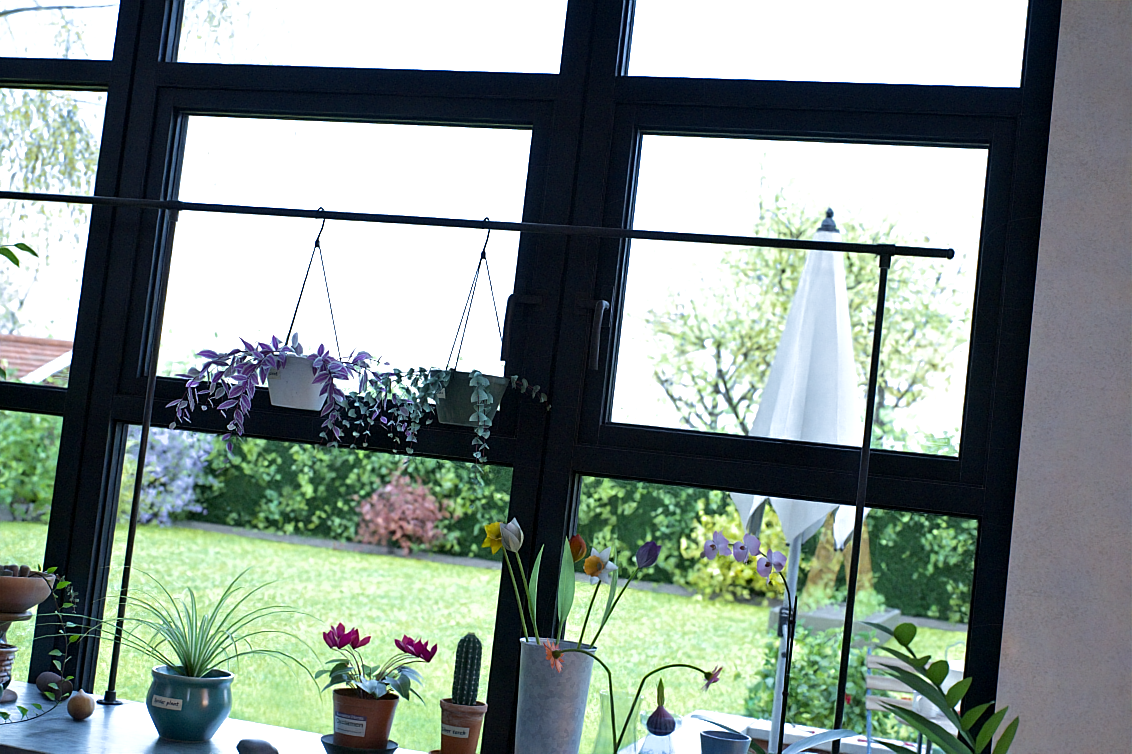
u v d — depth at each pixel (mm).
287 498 25044
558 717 2387
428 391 2501
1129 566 2162
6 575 2661
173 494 24226
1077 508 2190
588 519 23596
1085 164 2232
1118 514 2173
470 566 23373
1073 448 2199
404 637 2657
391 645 12273
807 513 5205
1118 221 2211
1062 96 2251
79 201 2889
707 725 6141
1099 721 2154
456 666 2549
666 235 2545
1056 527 2196
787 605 5374
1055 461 2205
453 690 2546
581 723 2419
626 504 23186
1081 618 2174
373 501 23505
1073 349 2213
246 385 2584
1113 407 2189
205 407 2590
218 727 2526
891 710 1765
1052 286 2229
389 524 23535
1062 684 2173
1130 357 2189
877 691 6574
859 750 6103
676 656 13826
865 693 6658
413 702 9426
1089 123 2236
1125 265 2203
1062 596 2184
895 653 1649
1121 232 2209
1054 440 2208
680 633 16254
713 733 2140
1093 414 2196
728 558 21614
